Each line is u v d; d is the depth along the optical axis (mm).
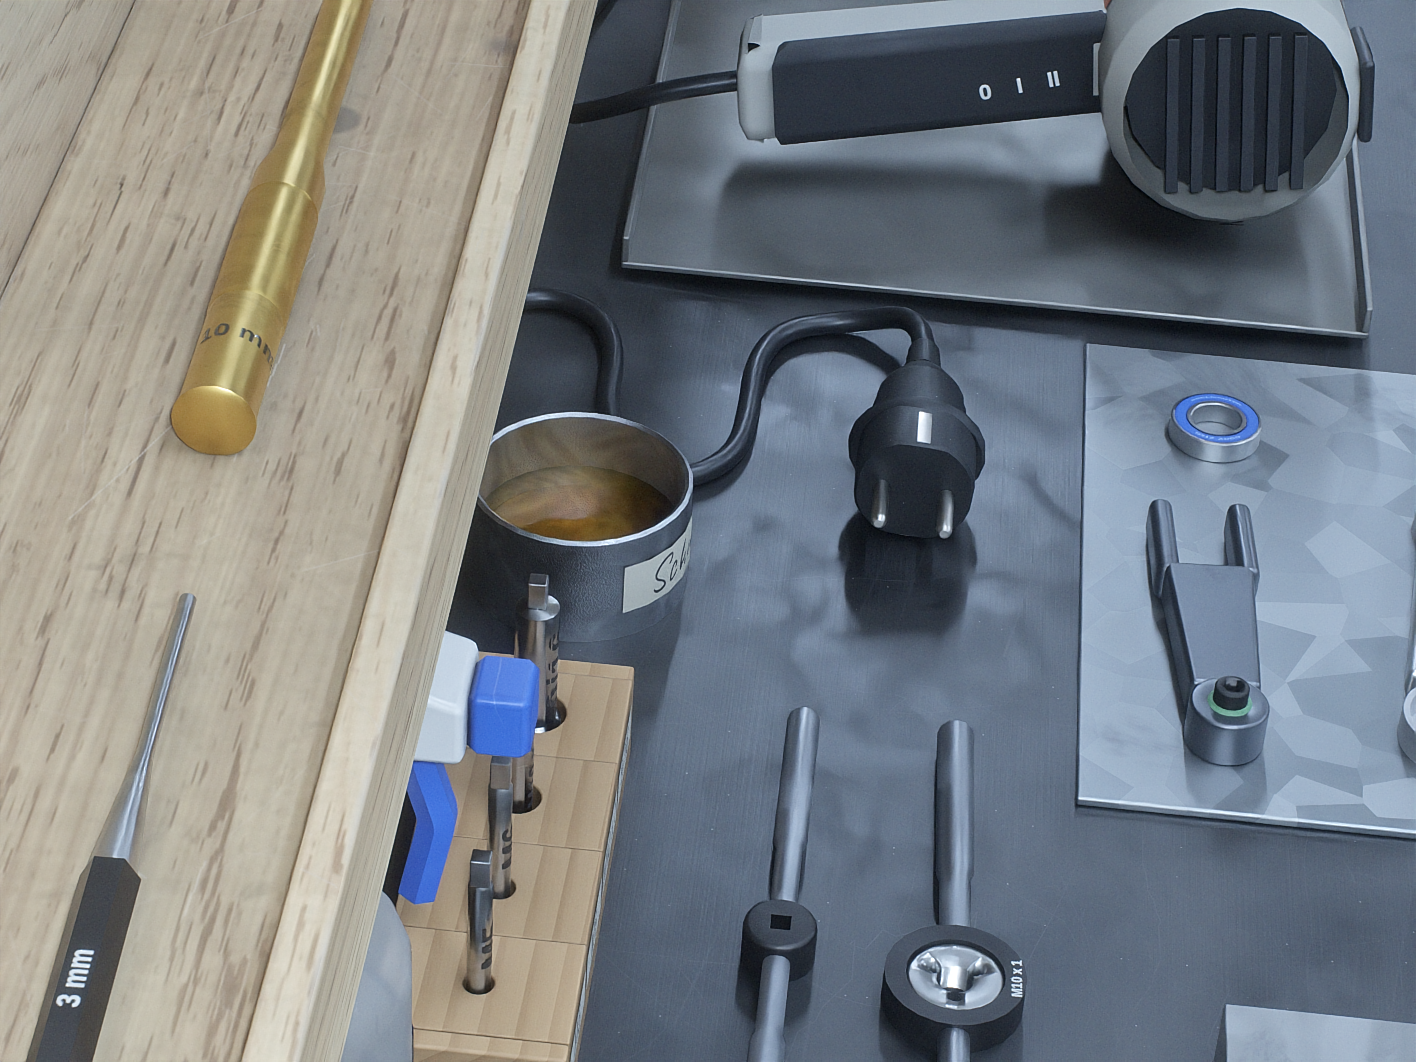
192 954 538
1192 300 1170
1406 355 1163
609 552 1008
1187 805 979
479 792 928
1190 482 1097
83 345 661
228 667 591
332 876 529
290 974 513
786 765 975
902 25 1199
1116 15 1186
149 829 559
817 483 1092
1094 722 1005
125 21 757
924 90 1196
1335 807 982
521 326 1150
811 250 1182
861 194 1211
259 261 661
